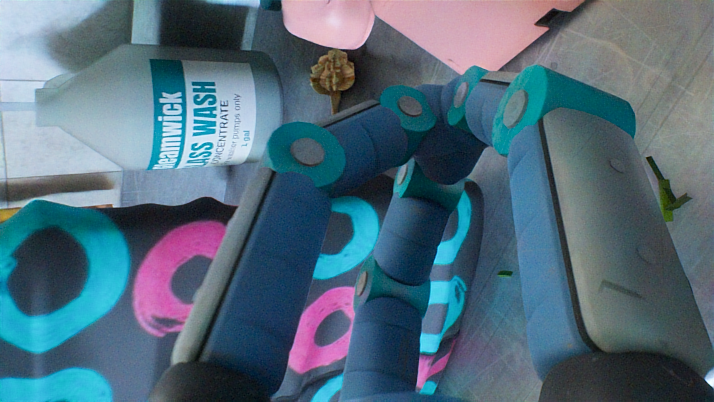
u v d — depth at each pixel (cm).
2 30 57.5
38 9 58.0
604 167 6.0
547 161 6.3
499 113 8.1
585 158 6.1
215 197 84.6
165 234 22.8
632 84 25.8
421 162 11.9
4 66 59.7
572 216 5.5
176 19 65.1
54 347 20.4
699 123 23.2
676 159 24.1
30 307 19.5
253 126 60.8
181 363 6.5
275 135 9.0
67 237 20.5
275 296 7.1
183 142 57.2
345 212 28.4
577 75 28.5
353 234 28.5
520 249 6.1
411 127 10.4
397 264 11.7
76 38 61.7
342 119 9.9
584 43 28.0
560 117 6.6
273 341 6.8
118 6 61.9
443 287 32.5
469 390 36.6
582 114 6.7
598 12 27.3
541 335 5.1
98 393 22.8
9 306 19.6
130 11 62.9
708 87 22.9
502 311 33.7
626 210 5.6
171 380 6.2
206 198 24.8
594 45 27.5
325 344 29.9
